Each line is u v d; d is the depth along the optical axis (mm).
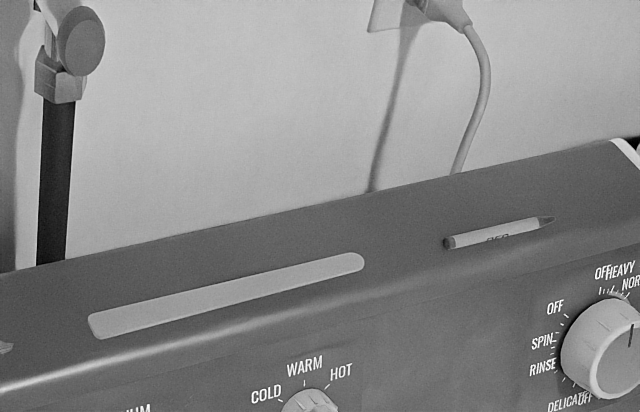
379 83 884
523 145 1022
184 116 815
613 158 872
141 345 667
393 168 960
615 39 982
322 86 858
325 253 746
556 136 1036
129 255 715
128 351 663
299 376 726
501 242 782
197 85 801
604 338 804
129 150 812
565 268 806
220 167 865
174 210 873
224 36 783
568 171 851
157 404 681
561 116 1019
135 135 805
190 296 696
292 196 925
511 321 801
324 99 868
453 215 794
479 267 768
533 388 838
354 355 741
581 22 946
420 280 748
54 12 615
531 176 839
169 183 852
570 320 828
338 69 854
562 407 863
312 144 895
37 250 740
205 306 693
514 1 892
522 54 939
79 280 694
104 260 709
